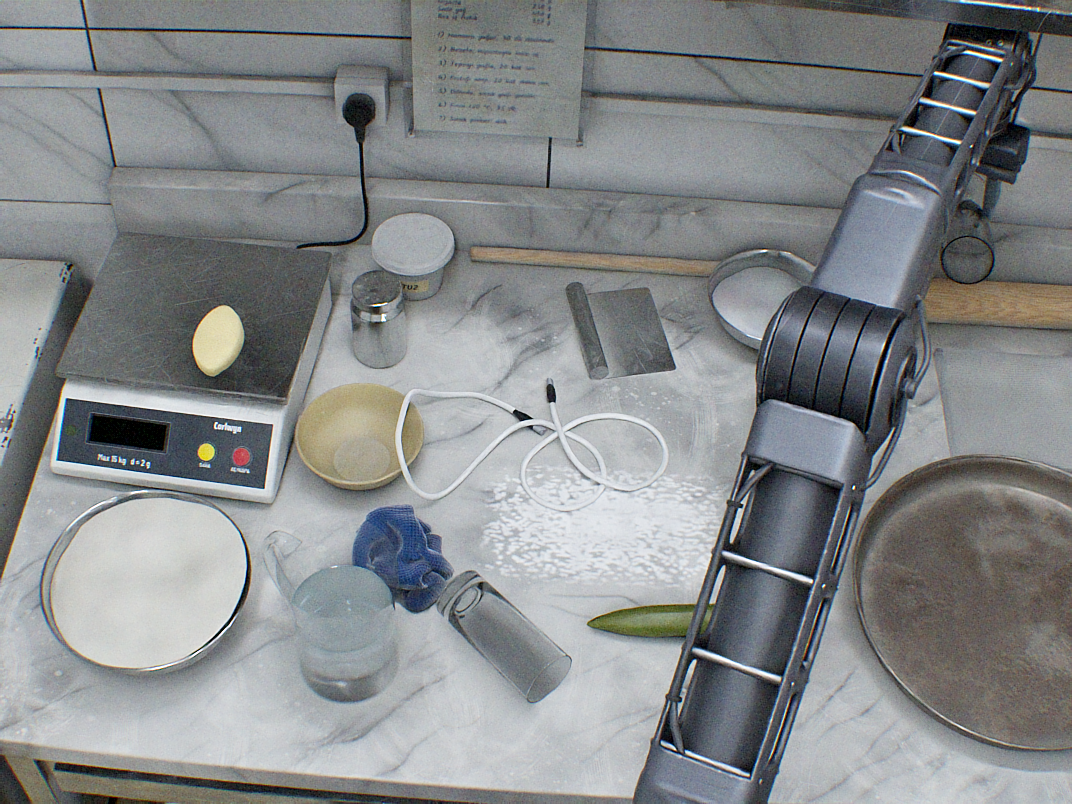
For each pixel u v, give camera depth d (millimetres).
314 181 1873
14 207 1959
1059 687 1495
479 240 1905
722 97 1751
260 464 1611
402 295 1745
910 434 1732
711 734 1085
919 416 1752
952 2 1313
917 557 1609
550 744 1445
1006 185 1821
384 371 1776
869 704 1482
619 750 1442
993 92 1287
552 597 1564
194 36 1724
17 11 1702
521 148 1835
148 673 1415
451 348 1805
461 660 1508
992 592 1578
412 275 1798
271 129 1832
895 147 1217
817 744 1450
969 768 1431
